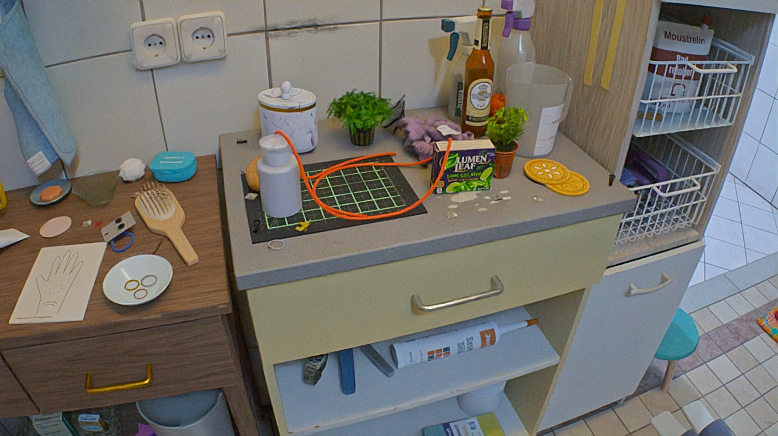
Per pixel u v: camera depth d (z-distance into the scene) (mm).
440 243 693
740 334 1613
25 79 686
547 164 836
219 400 932
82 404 651
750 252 1999
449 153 732
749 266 1921
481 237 712
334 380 982
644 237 1036
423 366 1017
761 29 796
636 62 741
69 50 748
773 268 1908
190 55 818
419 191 775
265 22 845
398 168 822
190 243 722
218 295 640
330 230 692
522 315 1135
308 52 899
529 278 817
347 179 792
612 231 825
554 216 738
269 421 1355
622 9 742
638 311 1091
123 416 1091
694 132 1019
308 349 743
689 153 1029
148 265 663
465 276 763
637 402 1410
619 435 1320
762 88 2254
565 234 787
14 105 716
